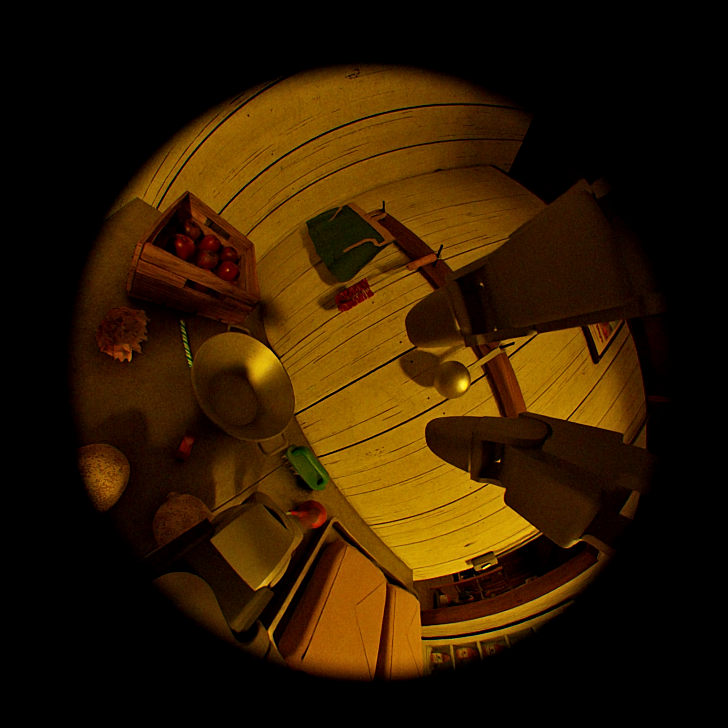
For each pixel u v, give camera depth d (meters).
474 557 0.284
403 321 0.390
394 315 0.395
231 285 0.233
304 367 0.447
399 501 0.378
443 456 0.057
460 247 0.352
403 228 0.373
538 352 0.296
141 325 0.069
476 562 0.259
